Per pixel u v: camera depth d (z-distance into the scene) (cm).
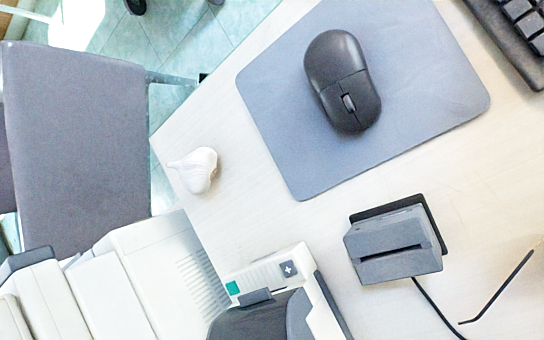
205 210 43.8
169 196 157.0
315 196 35.0
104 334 35.3
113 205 105.7
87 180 95.9
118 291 39.0
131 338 37.3
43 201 85.4
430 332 30.8
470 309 28.7
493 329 28.0
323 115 32.7
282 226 37.8
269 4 113.9
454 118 26.8
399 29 27.9
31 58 78.1
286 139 35.3
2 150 115.0
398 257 25.3
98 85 94.6
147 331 39.2
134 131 109.2
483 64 25.5
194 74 136.8
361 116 28.5
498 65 25.0
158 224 49.1
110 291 38.2
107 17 160.6
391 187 30.7
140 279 42.1
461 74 26.0
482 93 25.5
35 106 80.4
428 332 30.9
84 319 35.0
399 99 28.7
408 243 24.7
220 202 42.2
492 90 25.4
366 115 28.4
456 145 27.3
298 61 33.1
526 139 24.8
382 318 33.1
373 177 31.4
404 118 28.8
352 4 29.5
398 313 32.2
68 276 35.7
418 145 28.9
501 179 26.0
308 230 36.1
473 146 26.7
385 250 25.8
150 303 41.4
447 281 29.3
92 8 165.7
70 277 35.7
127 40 155.5
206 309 48.1
